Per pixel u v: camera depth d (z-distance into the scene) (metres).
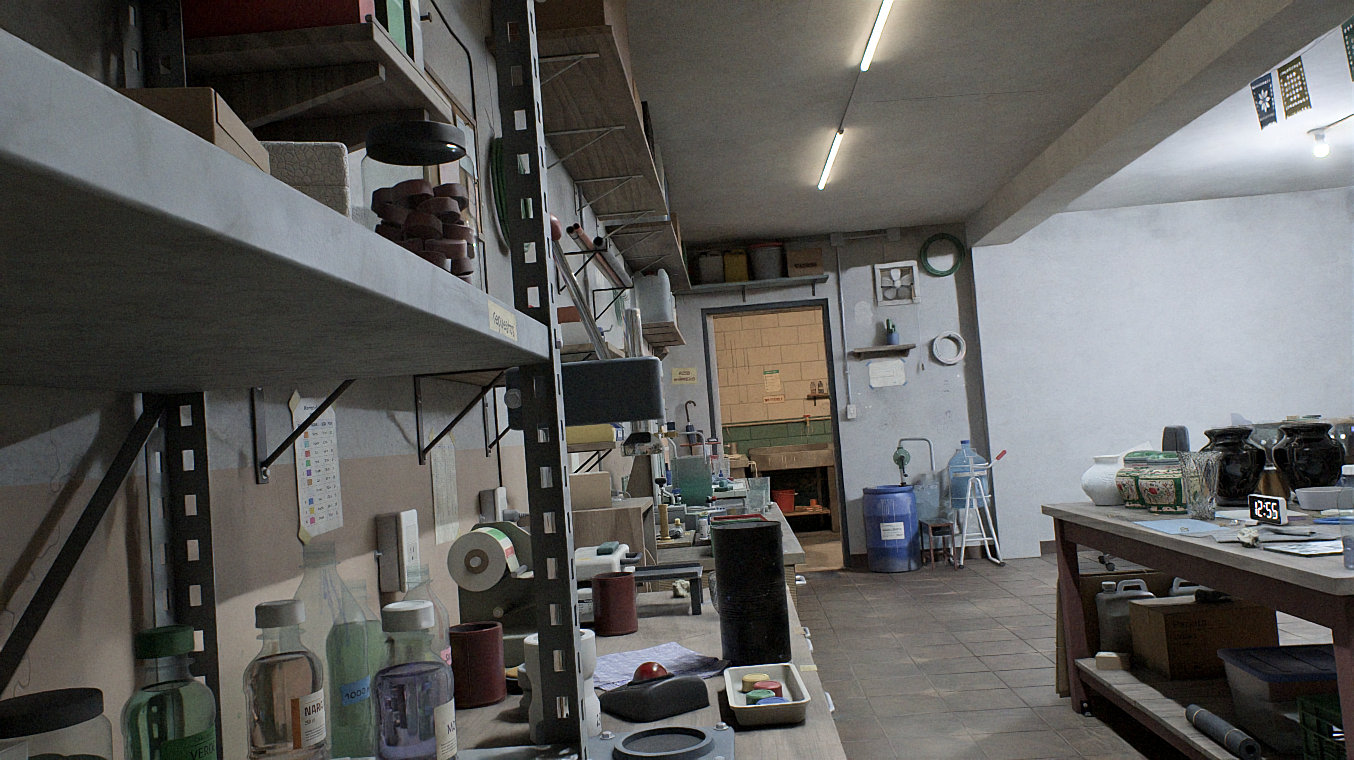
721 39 3.872
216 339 0.560
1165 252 7.915
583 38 2.492
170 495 0.922
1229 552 2.435
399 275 0.486
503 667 1.389
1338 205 7.865
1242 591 2.489
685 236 7.690
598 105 2.998
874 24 3.847
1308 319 7.839
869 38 3.984
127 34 0.916
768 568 1.436
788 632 1.457
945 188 6.761
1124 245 7.933
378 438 1.519
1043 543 7.866
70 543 0.785
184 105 0.418
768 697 1.223
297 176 0.623
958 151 5.825
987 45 4.167
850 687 4.397
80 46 0.876
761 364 11.184
